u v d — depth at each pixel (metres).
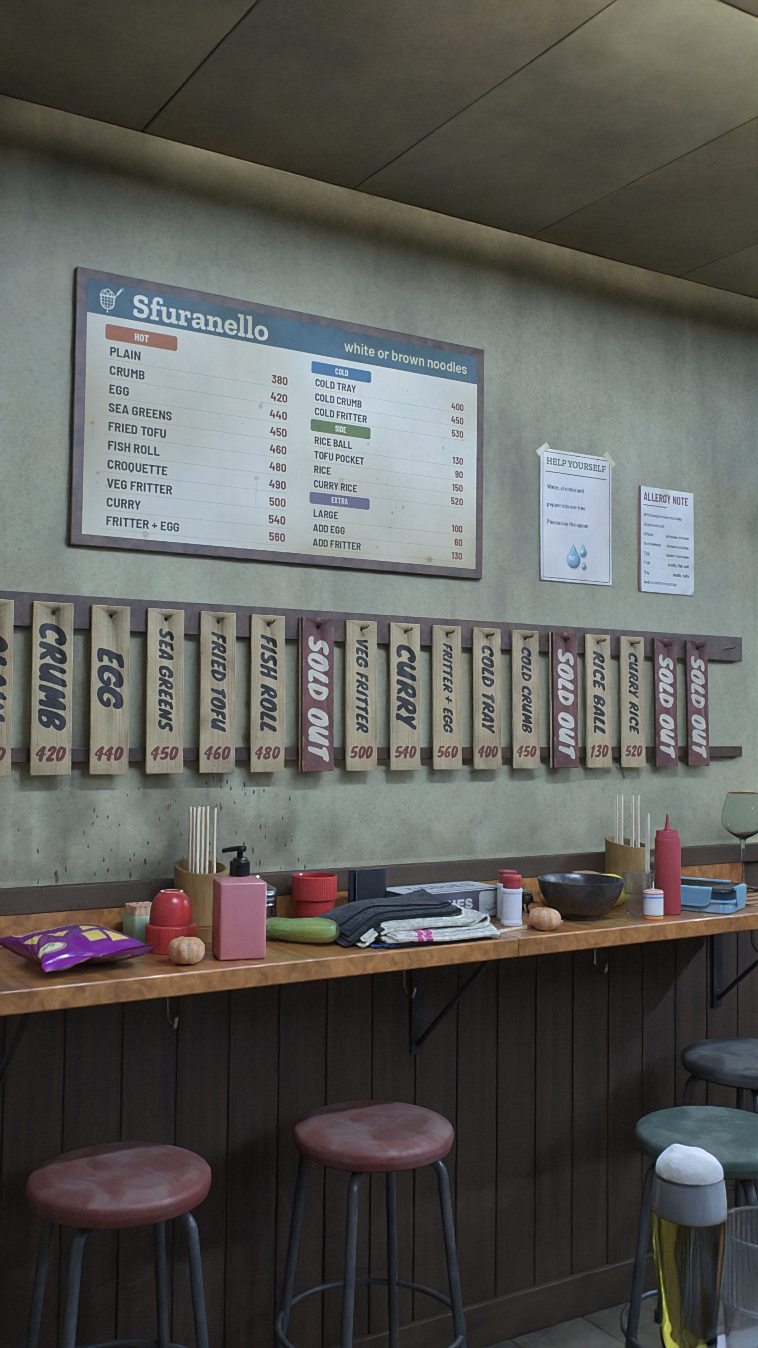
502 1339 2.607
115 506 2.218
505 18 1.898
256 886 2.025
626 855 2.690
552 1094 2.713
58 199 2.196
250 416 2.365
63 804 2.166
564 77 2.070
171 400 2.281
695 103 2.152
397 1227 2.495
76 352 2.190
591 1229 2.759
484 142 2.307
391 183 2.488
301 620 2.393
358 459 2.488
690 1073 2.933
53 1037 2.143
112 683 2.190
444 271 2.633
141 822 2.240
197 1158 2.018
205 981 1.931
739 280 3.012
